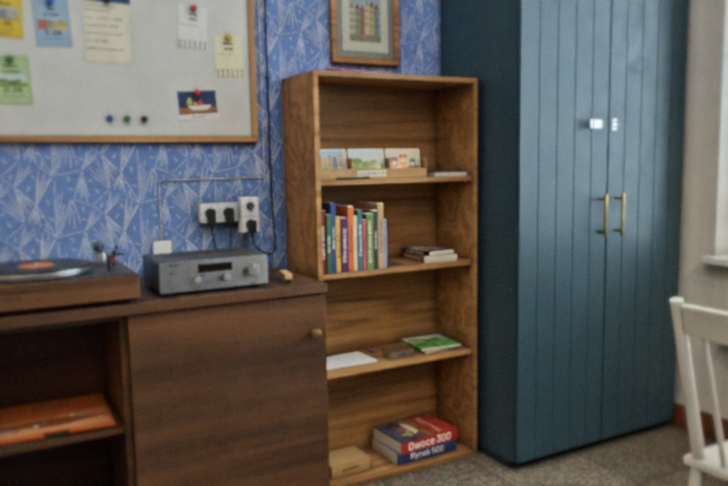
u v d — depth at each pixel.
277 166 2.613
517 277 2.591
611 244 2.804
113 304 1.994
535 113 2.548
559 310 2.701
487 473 2.672
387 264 2.663
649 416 3.019
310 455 2.329
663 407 3.059
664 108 2.878
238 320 2.161
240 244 2.573
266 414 2.237
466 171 2.728
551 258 2.654
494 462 2.768
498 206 2.656
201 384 2.124
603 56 2.684
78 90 2.247
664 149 2.902
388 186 2.827
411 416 2.992
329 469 2.613
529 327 2.634
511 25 2.520
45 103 2.204
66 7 2.206
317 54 2.648
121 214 2.360
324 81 2.528
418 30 2.851
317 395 2.320
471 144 2.704
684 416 3.070
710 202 2.890
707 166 2.890
